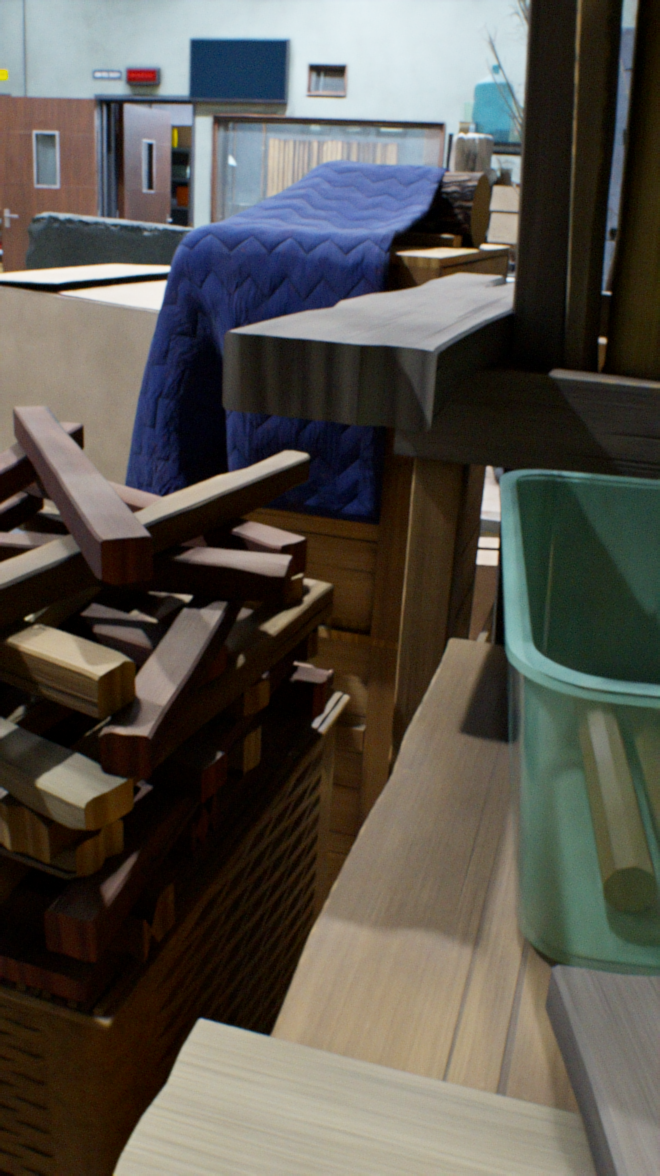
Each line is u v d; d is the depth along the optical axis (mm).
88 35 8654
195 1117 275
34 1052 662
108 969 651
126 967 661
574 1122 279
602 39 584
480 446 726
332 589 952
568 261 679
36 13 8718
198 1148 265
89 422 2169
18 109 8830
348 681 1661
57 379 2159
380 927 384
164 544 766
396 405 493
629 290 687
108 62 8683
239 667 785
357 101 8207
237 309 1431
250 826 831
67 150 8914
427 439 735
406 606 796
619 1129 254
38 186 9045
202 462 1530
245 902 845
